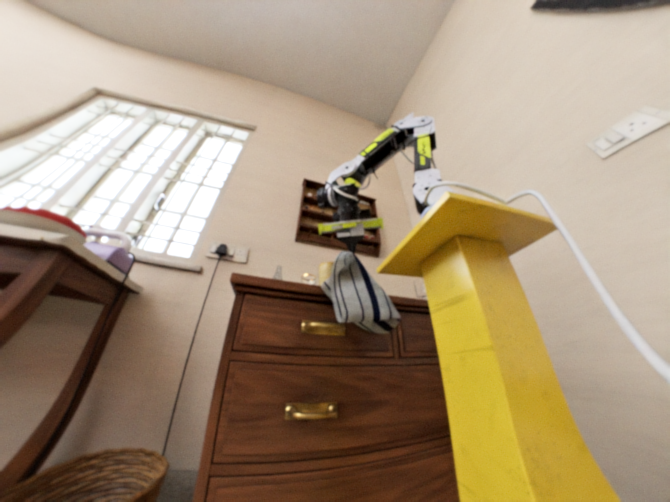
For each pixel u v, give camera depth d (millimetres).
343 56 1719
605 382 442
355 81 1910
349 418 385
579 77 589
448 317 274
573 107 599
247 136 1464
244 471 292
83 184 895
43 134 913
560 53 649
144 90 1292
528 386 182
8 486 369
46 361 512
